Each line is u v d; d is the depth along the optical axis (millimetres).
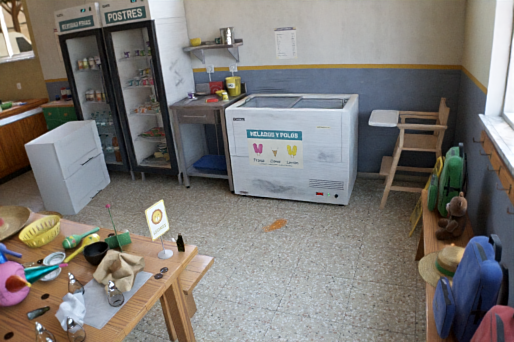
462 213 1771
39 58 4637
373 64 3190
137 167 3892
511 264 1361
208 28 3615
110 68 3491
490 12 1927
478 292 1101
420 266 1679
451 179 1928
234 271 2487
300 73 3472
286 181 3240
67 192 3330
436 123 2998
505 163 1584
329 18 3164
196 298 2258
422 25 2902
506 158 1456
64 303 1137
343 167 2989
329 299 2153
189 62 3770
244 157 3296
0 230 1711
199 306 2189
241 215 3196
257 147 3206
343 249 2609
